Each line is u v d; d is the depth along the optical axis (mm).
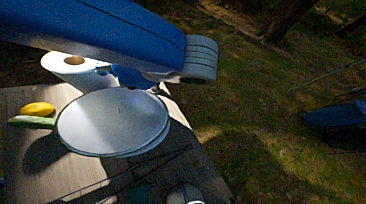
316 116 1696
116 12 87
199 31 2523
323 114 1617
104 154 271
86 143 271
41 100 429
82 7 75
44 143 372
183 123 544
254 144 1448
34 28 68
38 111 385
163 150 461
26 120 334
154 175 411
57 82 1156
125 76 216
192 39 144
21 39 81
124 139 298
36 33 72
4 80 1036
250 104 1801
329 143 1673
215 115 1503
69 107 299
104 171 379
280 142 1586
